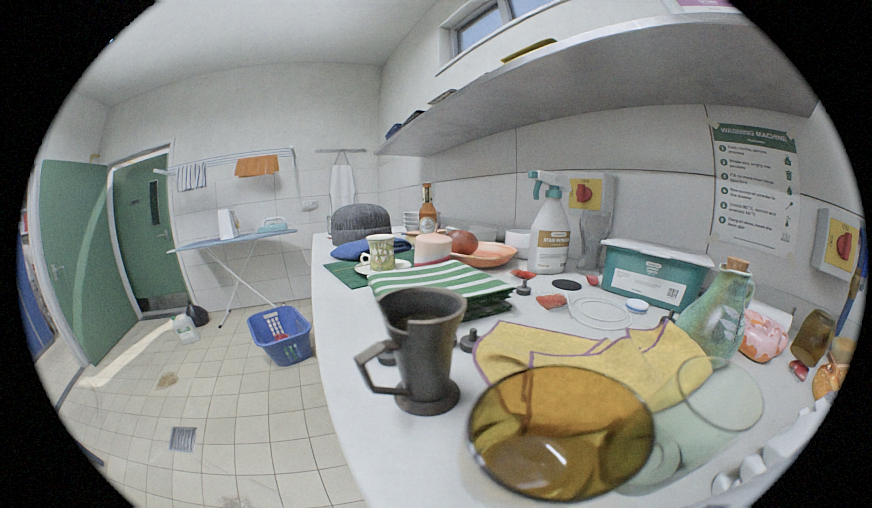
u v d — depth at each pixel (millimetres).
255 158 1393
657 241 397
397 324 148
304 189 1873
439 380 138
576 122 484
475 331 220
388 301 143
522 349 217
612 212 479
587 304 318
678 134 271
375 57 1489
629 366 135
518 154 703
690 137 249
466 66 754
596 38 140
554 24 331
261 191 1672
